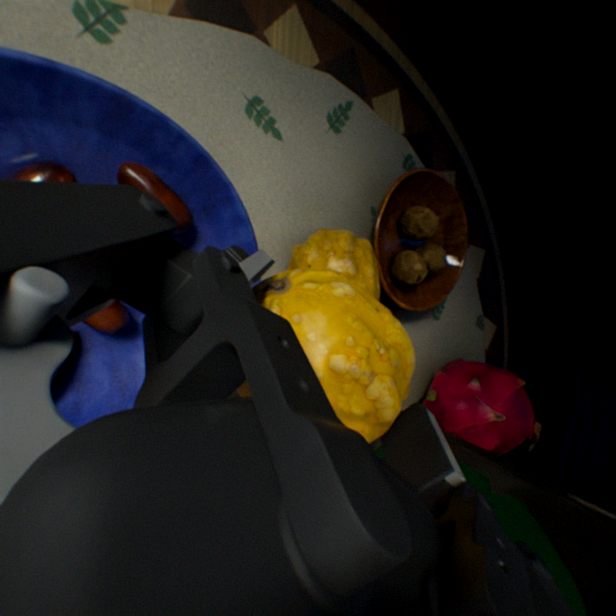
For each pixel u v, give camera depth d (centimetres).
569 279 83.3
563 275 81.0
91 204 5.3
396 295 28.6
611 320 100.6
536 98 67.7
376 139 28.2
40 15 16.1
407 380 12.8
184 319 7.7
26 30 15.9
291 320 10.8
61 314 5.4
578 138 74.6
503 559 6.2
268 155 23.0
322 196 25.9
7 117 14.3
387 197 25.5
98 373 17.9
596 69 73.8
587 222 66.1
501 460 23.4
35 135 15.0
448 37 83.2
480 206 38.2
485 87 74.8
